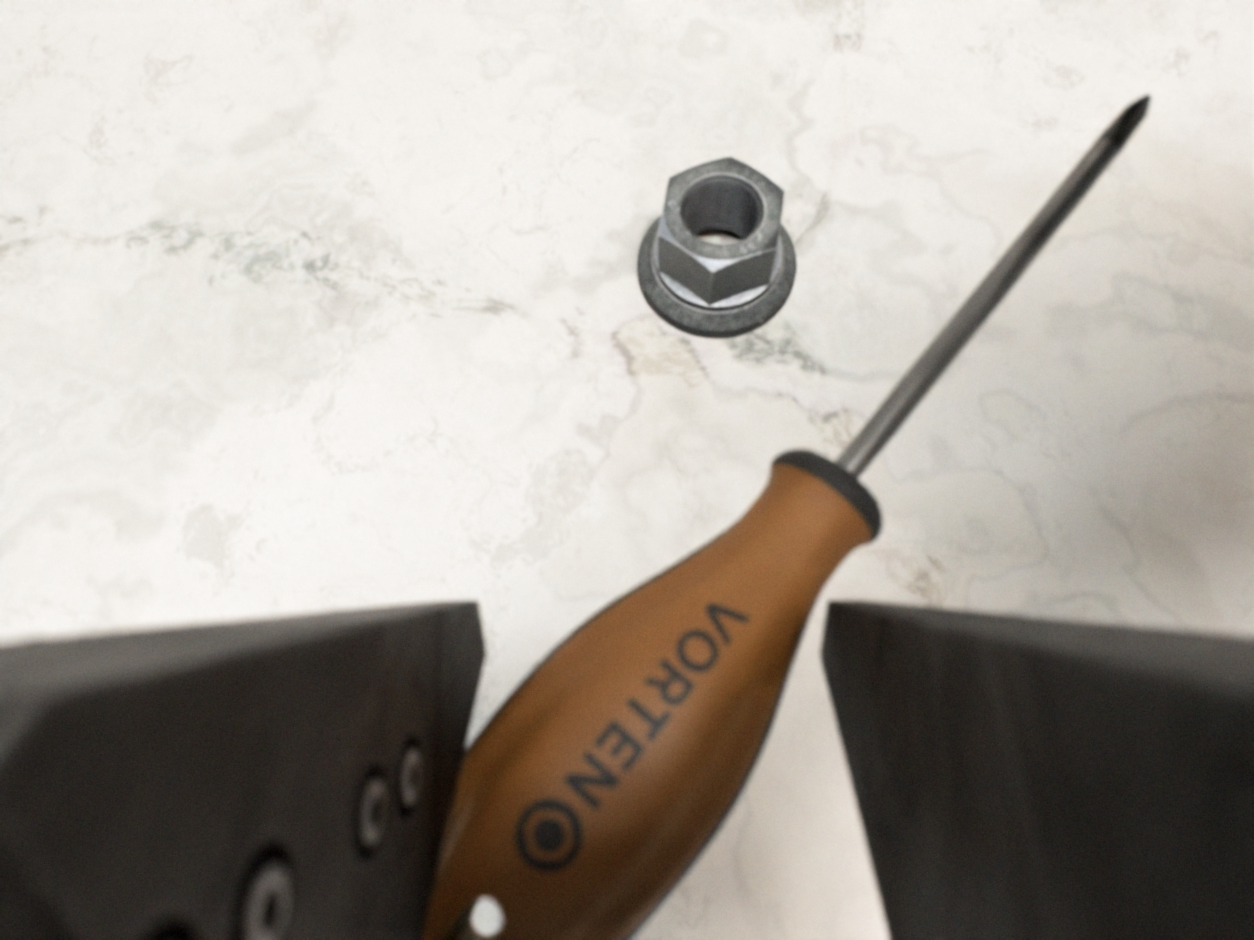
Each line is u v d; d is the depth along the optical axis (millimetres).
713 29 294
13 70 302
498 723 113
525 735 108
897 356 252
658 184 275
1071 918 51
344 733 70
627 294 263
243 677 53
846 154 275
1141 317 253
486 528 241
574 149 281
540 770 105
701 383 252
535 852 102
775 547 119
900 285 260
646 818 103
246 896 52
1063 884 52
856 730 105
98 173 286
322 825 65
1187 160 269
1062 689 52
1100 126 274
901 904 87
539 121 285
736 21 295
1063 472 239
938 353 134
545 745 106
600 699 107
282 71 297
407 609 99
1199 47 282
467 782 110
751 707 112
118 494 250
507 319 262
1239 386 244
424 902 94
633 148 280
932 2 293
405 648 87
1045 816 55
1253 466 237
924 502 238
